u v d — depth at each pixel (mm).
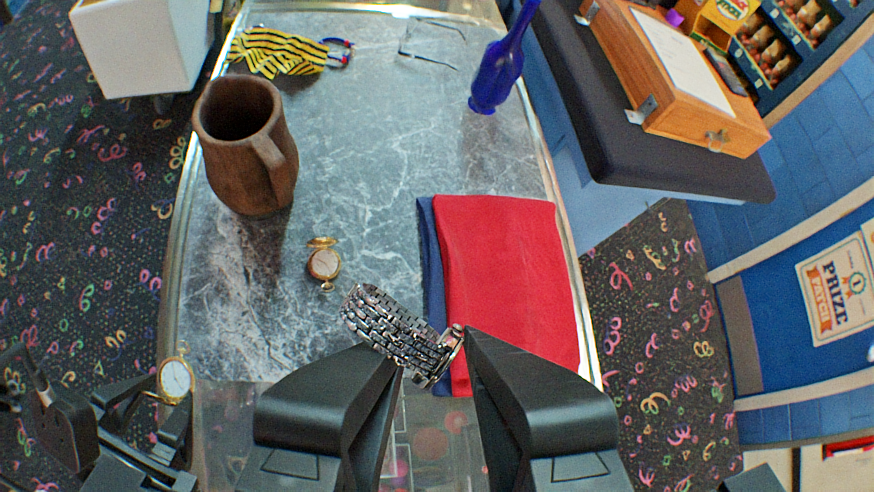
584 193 1028
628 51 668
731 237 1821
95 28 890
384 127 610
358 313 106
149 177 1407
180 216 470
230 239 475
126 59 1086
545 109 864
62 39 1558
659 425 1512
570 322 520
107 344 1086
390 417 111
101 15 855
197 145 524
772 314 1498
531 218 571
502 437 99
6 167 1138
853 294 988
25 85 1343
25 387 843
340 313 112
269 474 57
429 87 673
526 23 499
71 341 1025
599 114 638
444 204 535
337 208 533
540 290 536
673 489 1380
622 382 1563
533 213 573
